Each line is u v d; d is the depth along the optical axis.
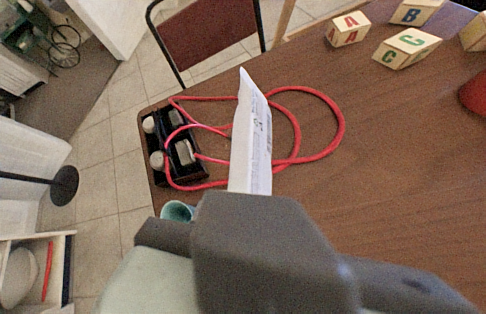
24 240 1.155
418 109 0.265
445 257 0.206
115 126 1.588
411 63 0.288
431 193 0.229
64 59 2.759
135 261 0.067
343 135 0.294
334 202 0.267
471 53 0.263
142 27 1.946
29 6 2.046
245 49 1.278
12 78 2.498
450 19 0.290
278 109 0.357
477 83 0.228
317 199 0.277
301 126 0.326
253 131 0.134
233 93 0.418
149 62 1.735
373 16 0.345
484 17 0.246
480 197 0.212
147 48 1.846
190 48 0.683
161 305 0.051
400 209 0.236
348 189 0.265
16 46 2.205
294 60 0.382
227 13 0.609
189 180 0.368
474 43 0.255
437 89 0.265
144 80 1.660
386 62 0.300
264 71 0.404
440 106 0.256
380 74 0.303
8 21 1.914
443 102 0.256
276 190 0.305
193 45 0.676
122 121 1.572
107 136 1.584
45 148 1.558
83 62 2.408
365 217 0.247
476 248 0.200
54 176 1.683
